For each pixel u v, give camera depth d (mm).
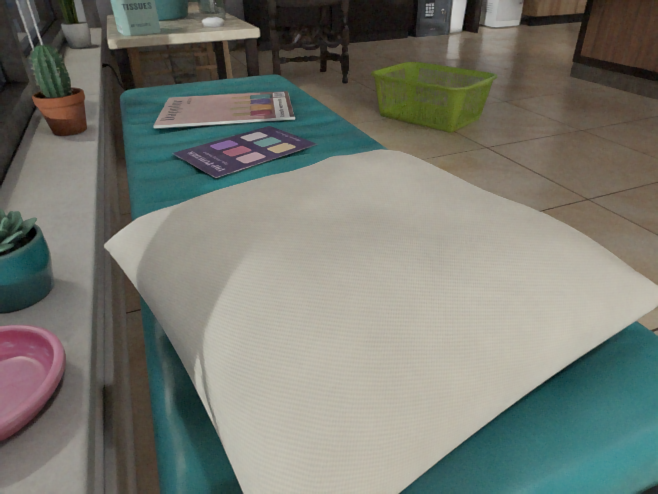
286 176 467
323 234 361
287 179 458
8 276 444
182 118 929
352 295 295
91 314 469
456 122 2134
